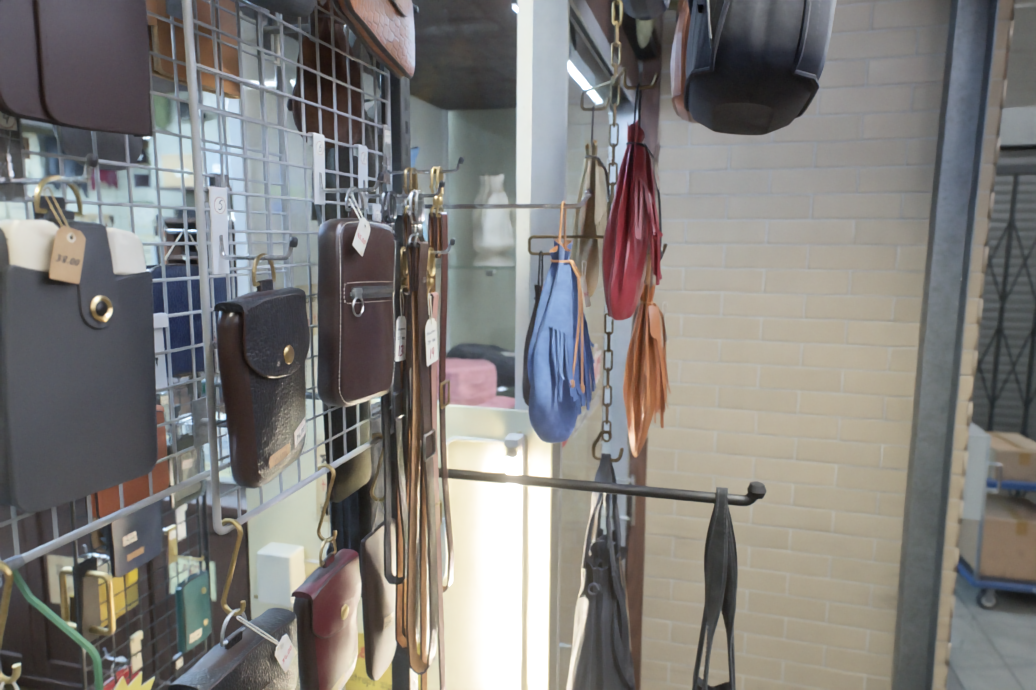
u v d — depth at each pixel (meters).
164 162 4.511
